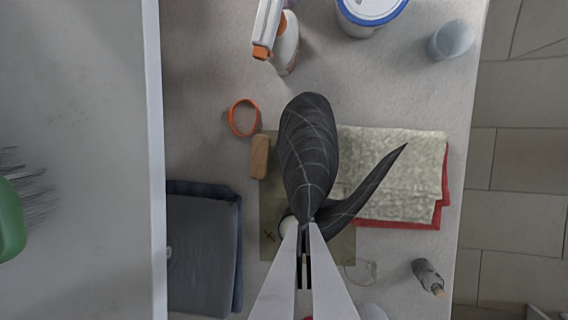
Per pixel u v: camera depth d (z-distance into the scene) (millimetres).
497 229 1461
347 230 627
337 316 90
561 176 1400
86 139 188
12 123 192
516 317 1510
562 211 1420
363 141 565
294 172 228
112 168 189
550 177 1404
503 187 1432
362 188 216
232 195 623
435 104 573
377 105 585
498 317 1520
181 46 615
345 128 582
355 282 641
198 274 618
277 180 629
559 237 1437
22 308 209
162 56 622
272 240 649
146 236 193
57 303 207
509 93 1374
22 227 166
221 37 603
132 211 192
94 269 200
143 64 177
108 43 178
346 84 587
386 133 559
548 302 1484
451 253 609
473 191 1449
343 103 592
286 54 470
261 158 591
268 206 640
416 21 557
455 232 602
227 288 607
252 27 593
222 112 624
